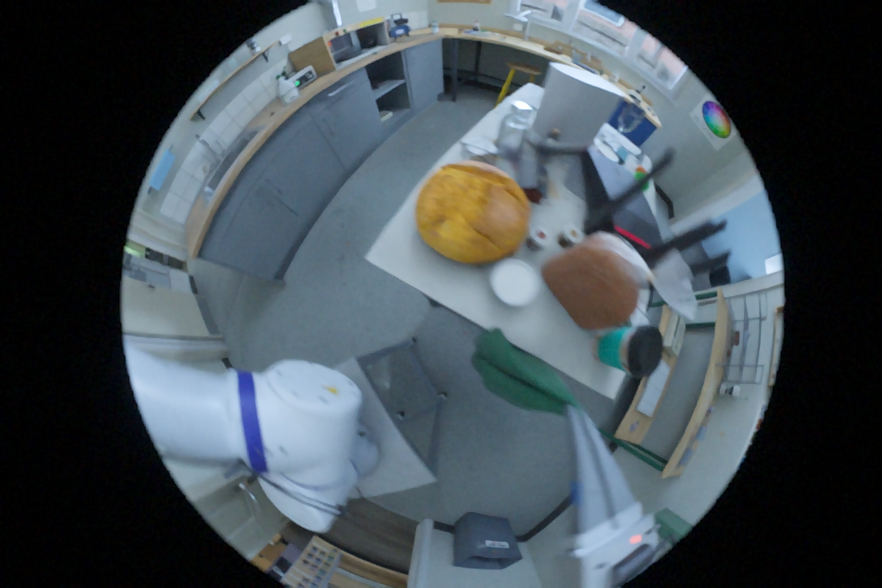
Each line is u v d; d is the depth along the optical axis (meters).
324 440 0.193
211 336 1.017
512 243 0.294
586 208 0.375
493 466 1.111
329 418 0.201
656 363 0.206
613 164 0.337
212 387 0.106
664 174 1.141
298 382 0.219
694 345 0.752
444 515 1.035
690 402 0.576
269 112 0.485
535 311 0.346
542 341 0.339
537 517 1.010
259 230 0.810
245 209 0.639
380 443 0.420
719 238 0.890
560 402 0.150
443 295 0.349
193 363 0.669
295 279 1.269
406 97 1.164
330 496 0.188
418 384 1.190
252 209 0.687
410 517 1.023
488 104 1.520
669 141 0.744
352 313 1.241
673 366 0.877
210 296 1.248
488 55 1.050
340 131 0.909
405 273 0.353
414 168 1.380
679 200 1.183
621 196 0.217
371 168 1.386
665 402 0.817
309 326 1.227
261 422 0.135
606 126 0.433
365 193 1.353
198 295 1.123
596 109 0.225
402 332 1.229
